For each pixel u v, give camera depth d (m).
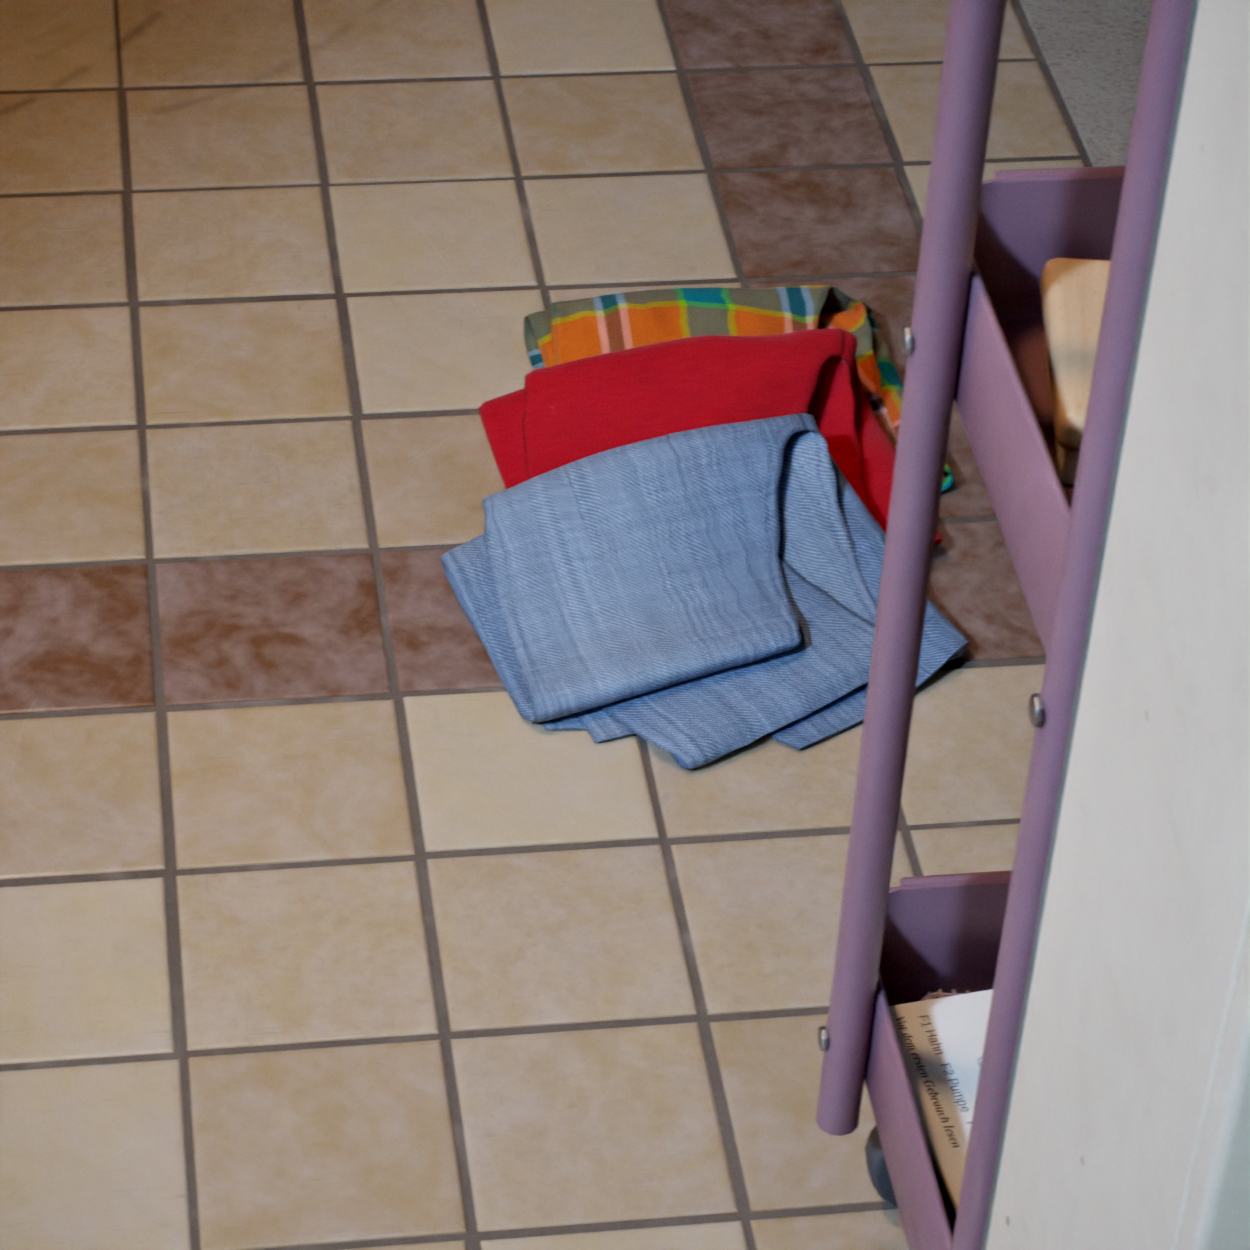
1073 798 0.847
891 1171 1.232
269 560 1.622
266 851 1.473
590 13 2.018
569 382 1.665
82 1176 1.332
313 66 1.960
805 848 1.490
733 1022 1.410
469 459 1.688
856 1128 1.369
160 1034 1.390
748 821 1.501
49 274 1.790
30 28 1.976
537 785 1.512
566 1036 1.400
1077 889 0.848
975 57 0.993
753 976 1.430
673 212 1.862
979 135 1.011
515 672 1.560
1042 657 1.596
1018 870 0.968
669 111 1.940
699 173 1.895
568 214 1.856
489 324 1.775
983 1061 1.018
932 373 1.063
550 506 1.591
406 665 1.569
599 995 1.418
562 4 2.024
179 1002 1.406
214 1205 1.324
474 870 1.470
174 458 1.677
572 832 1.490
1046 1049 0.886
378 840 1.481
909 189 1.893
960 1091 1.245
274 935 1.435
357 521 1.647
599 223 1.851
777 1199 1.339
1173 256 0.745
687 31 2.007
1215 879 0.739
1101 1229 0.843
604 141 1.913
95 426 1.696
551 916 1.451
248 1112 1.361
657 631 1.559
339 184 1.870
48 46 1.962
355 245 1.824
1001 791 1.524
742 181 1.888
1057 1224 0.884
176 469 1.671
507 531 1.587
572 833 1.490
